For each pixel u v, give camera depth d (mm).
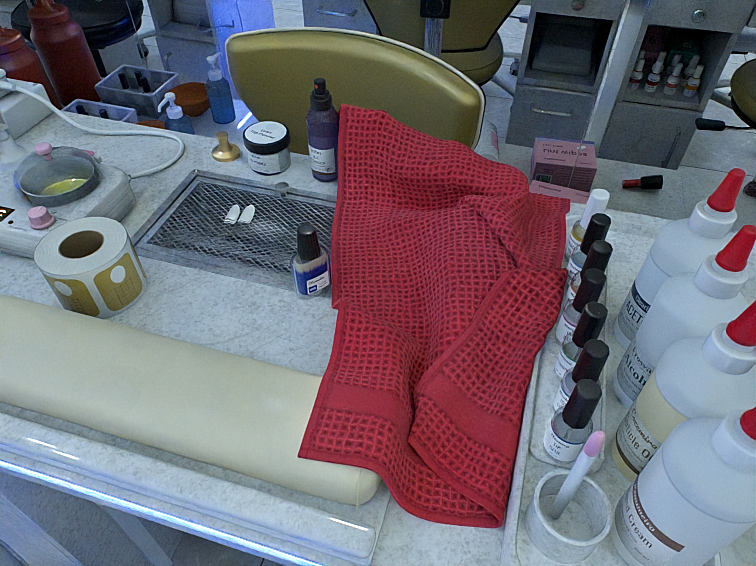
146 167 712
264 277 578
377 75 837
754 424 268
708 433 297
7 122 734
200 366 446
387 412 414
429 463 432
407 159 614
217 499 394
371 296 556
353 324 486
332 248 605
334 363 463
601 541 357
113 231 534
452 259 526
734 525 292
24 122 758
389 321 533
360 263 588
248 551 471
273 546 400
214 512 405
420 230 589
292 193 676
